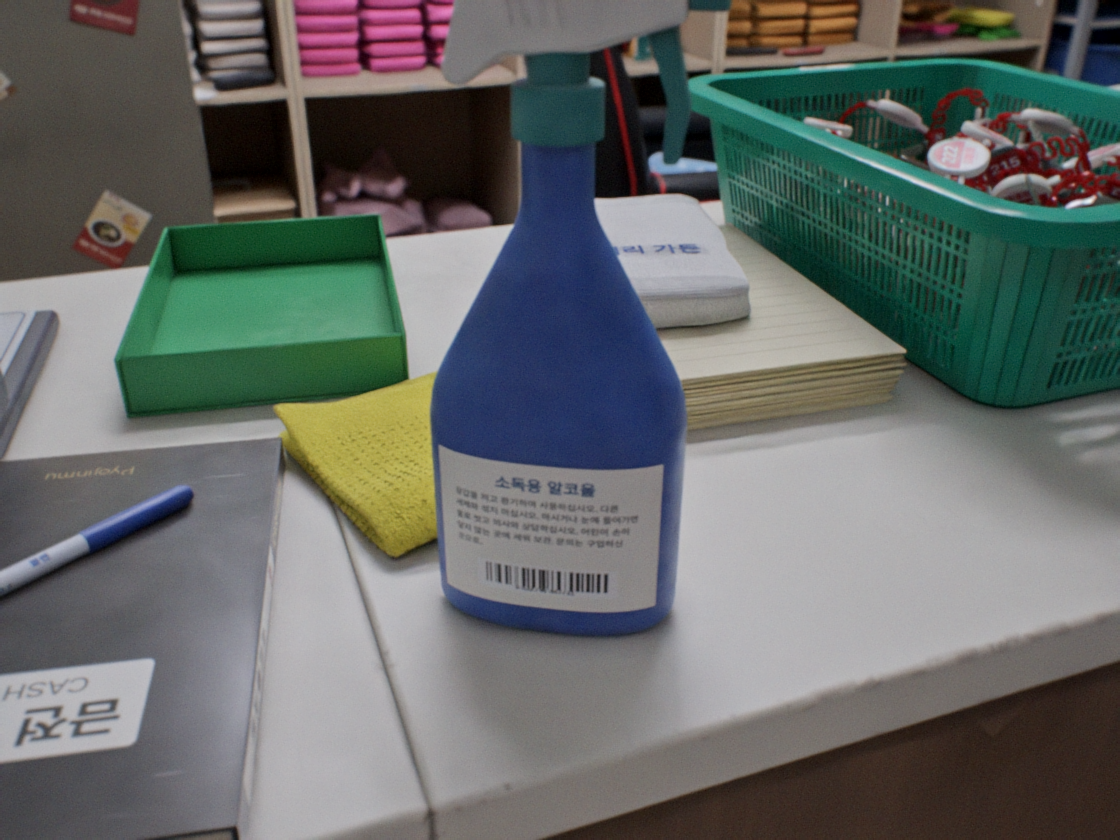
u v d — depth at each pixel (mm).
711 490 543
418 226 3053
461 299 780
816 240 741
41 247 1901
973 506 529
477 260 856
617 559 416
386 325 729
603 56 2007
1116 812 606
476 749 384
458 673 420
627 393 385
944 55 3705
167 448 546
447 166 3273
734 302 645
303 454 549
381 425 575
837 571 481
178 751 360
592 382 384
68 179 1865
